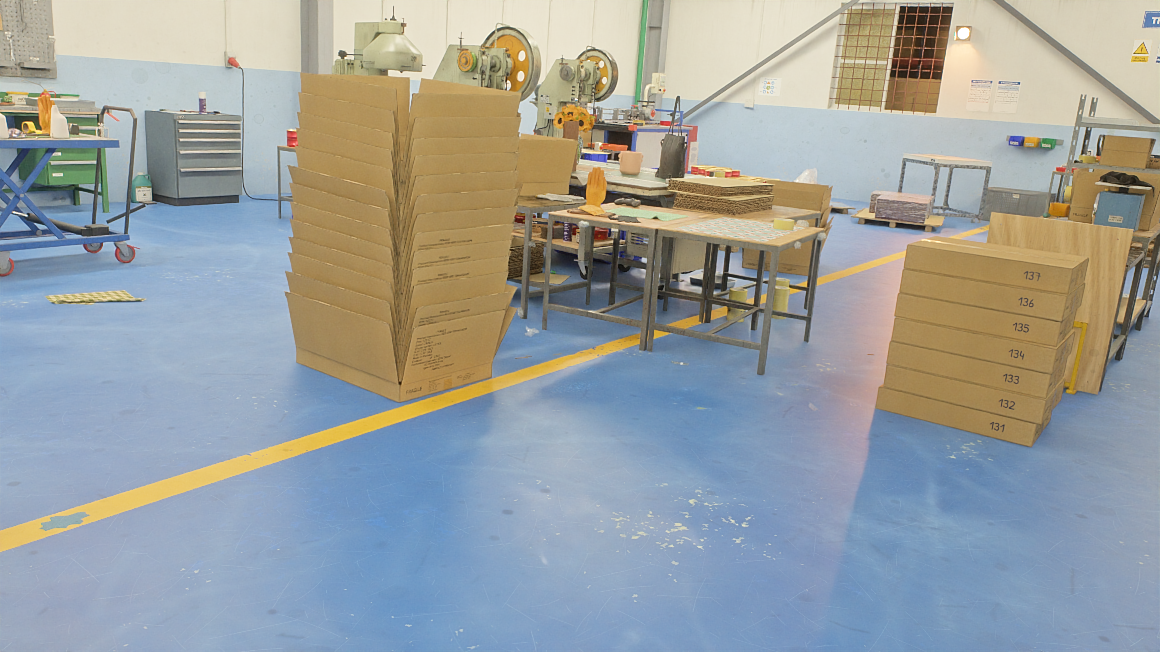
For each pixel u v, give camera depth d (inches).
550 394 156.57
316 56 386.03
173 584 91.39
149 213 316.04
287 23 378.09
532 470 124.78
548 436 137.47
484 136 144.49
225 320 188.47
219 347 169.97
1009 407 147.68
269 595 90.64
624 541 106.68
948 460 139.04
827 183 545.91
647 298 184.71
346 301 148.84
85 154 301.80
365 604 90.24
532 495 117.09
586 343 190.11
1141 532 118.69
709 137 587.02
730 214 209.80
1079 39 457.04
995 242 182.21
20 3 297.40
